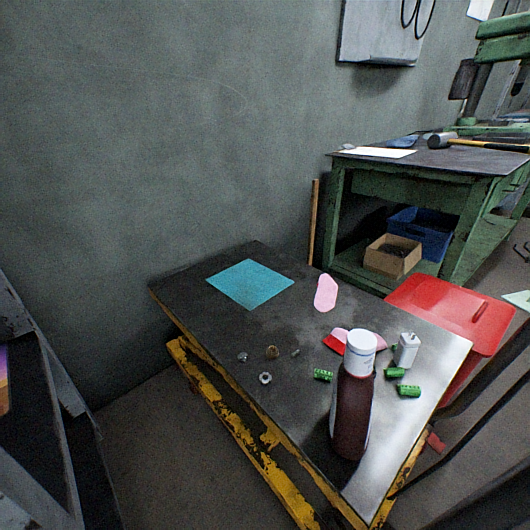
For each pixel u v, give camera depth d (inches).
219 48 34.39
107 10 26.44
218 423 40.29
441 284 40.97
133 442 38.48
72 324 35.12
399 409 20.92
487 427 39.10
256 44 37.44
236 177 43.61
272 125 44.44
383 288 56.21
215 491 33.40
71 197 29.88
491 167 37.80
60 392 34.48
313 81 46.71
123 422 40.92
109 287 36.51
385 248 64.71
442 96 82.48
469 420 39.90
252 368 24.52
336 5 44.00
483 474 34.51
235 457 36.41
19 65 24.08
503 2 84.38
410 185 47.30
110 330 38.99
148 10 28.44
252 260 41.13
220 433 39.07
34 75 24.83
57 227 30.07
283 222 55.59
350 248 71.30
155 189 35.68
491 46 60.50
